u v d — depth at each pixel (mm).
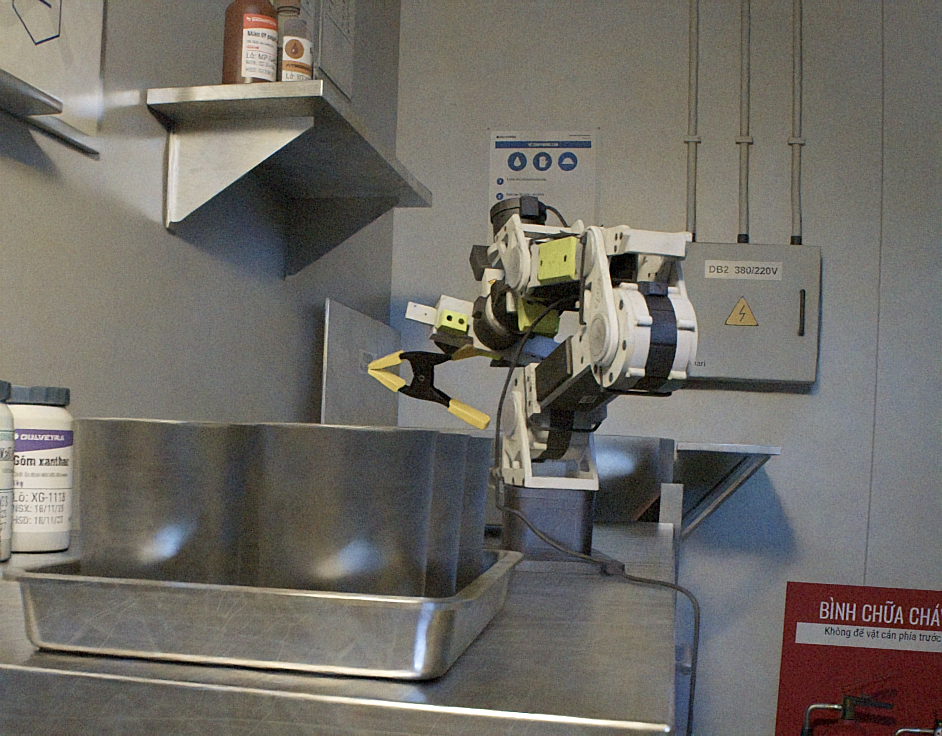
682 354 1037
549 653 700
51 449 1190
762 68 2810
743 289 2756
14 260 1351
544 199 2970
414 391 1596
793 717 2896
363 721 556
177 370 1820
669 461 2359
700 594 2951
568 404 1223
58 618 633
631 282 1145
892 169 2750
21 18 1294
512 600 950
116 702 587
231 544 665
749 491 2901
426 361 1572
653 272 1106
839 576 2859
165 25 1685
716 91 2844
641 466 2303
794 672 2888
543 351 1462
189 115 1689
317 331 2500
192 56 1786
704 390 2911
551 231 1309
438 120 3028
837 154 2781
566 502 1243
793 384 2854
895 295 2773
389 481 613
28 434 1176
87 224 1512
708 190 2870
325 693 563
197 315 1880
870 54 2739
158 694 581
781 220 2830
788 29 2785
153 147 1681
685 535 2296
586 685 604
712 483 2923
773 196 2830
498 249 1328
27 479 1179
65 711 595
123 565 644
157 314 1736
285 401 2326
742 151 2820
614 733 526
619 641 755
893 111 2737
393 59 2990
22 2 1293
